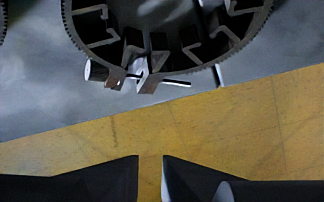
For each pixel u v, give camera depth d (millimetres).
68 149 1995
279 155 2174
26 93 364
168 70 344
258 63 368
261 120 1998
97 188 111
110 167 134
